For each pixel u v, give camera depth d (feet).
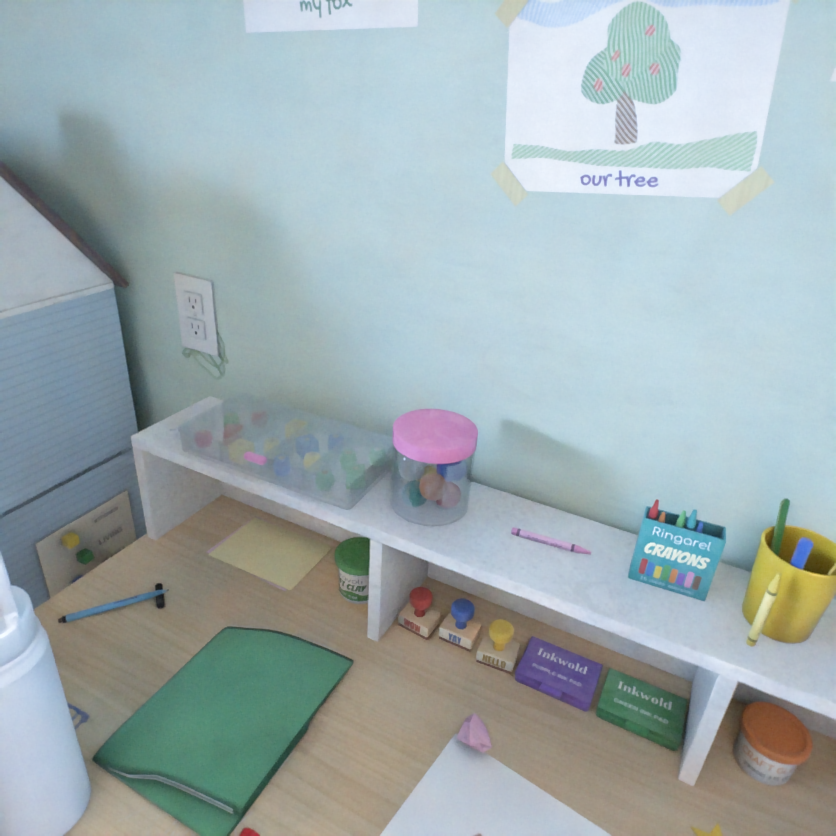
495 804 1.973
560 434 2.407
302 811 1.922
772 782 2.071
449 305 2.409
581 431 2.362
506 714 2.261
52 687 1.652
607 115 1.915
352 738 2.144
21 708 1.566
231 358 3.056
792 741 2.053
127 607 2.598
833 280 1.817
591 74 1.892
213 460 2.607
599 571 2.145
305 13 2.221
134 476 3.452
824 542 1.919
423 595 2.520
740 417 2.082
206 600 2.658
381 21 2.112
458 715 2.246
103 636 2.460
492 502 2.462
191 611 2.599
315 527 3.079
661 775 2.093
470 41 2.012
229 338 3.010
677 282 2.009
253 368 3.014
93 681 2.280
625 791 2.038
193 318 3.040
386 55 2.151
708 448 2.170
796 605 1.827
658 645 1.912
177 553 2.902
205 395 3.246
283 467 2.483
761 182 1.802
